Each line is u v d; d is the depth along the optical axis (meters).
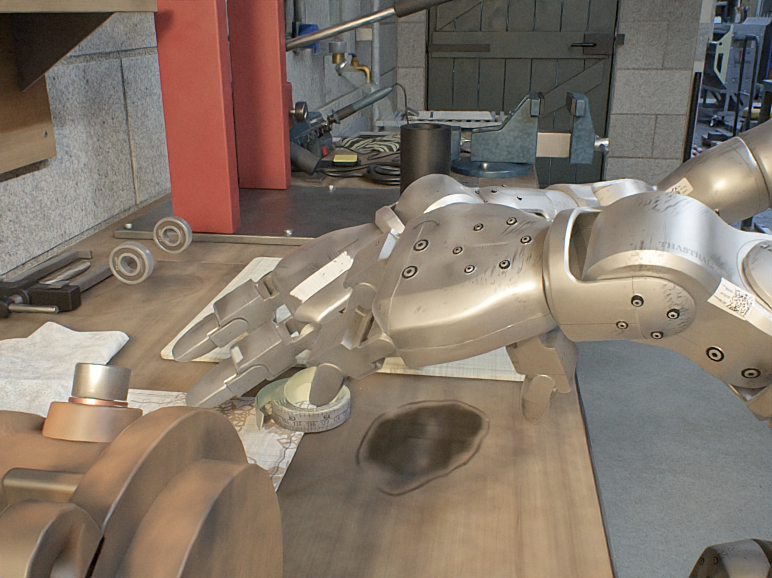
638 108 3.979
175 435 0.202
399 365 0.650
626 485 2.046
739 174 0.611
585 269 0.325
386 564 0.424
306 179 1.364
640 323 0.316
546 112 4.058
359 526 0.455
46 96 0.908
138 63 1.174
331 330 0.399
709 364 0.327
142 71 1.188
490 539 0.444
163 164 1.279
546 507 0.473
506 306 0.336
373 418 0.576
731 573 0.710
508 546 0.438
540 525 0.456
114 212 1.122
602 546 0.438
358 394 0.611
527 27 3.950
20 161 0.864
